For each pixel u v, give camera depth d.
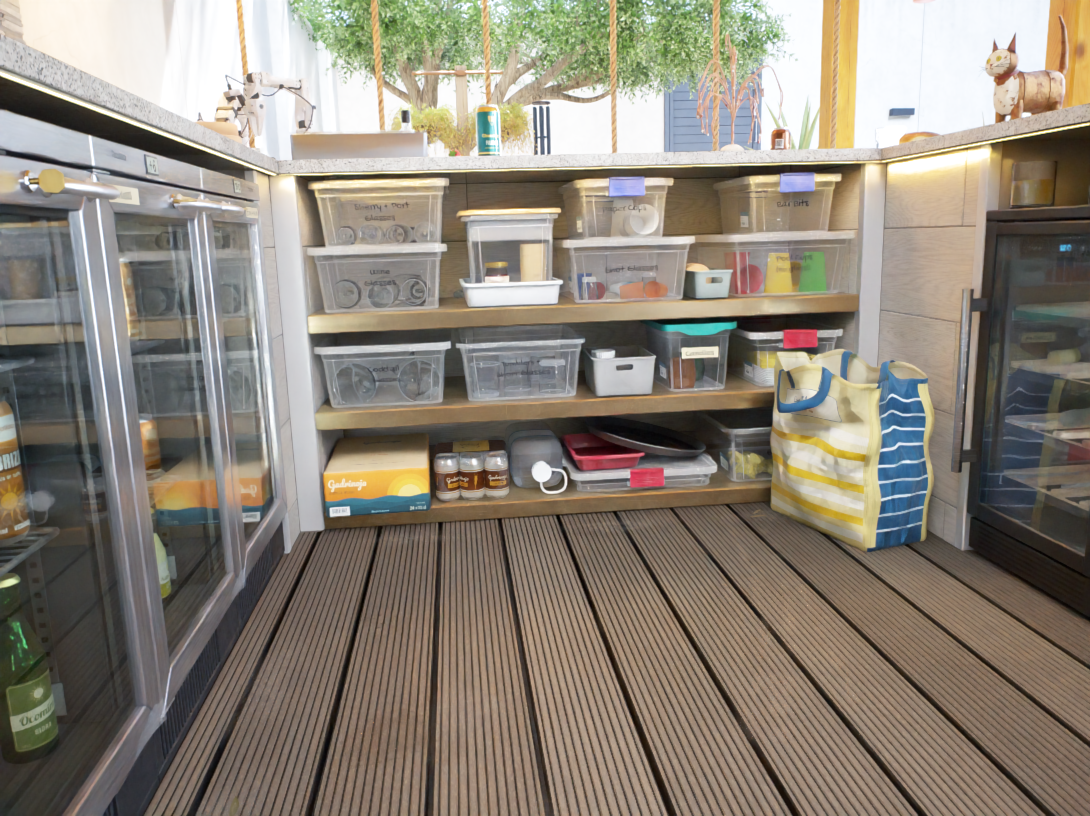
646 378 2.247
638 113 10.552
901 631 1.571
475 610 1.715
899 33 10.711
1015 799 1.101
